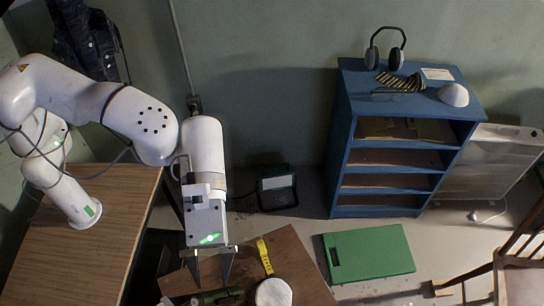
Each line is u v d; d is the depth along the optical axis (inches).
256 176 72.88
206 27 43.88
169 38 44.92
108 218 38.67
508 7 38.88
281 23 44.00
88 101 16.78
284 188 66.43
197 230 19.77
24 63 16.35
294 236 36.89
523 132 52.84
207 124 20.06
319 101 57.89
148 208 39.90
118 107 16.60
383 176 60.57
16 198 42.88
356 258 61.59
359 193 58.88
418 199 65.39
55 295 33.56
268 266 35.05
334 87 55.05
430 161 54.37
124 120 16.73
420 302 58.55
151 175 41.93
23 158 25.70
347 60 46.82
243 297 33.41
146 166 42.72
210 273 34.69
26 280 34.35
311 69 51.62
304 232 65.91
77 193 34.47
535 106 56.41
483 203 69.67
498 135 52.03
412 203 65.22
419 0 39.93
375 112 40.95
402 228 64.89
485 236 65.40
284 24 44.16
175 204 49.83
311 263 35.28
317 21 43.78
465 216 67.89
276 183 64.33
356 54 48.94
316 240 65.03
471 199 69.06
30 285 34.05
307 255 35.74
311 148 69.34
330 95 56.66
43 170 28.67
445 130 49.50
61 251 36.36
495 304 39.35
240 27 44.30
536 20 39.86
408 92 40.35
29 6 35.76
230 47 47.31
